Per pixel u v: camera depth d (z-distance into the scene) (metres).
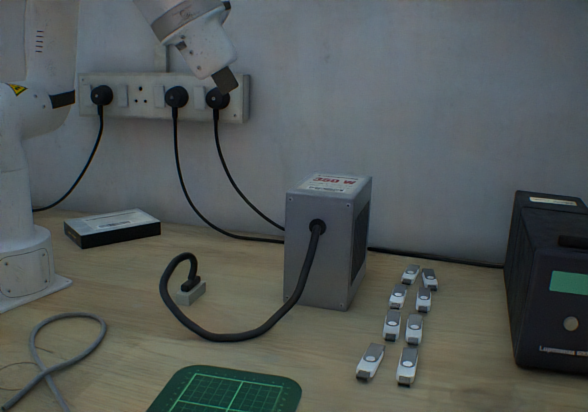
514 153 0.863
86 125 1.082
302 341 0.656
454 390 0.561
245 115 0.963
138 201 1.096
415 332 0.660
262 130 0.978
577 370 0.575
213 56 0.554
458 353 0.633
